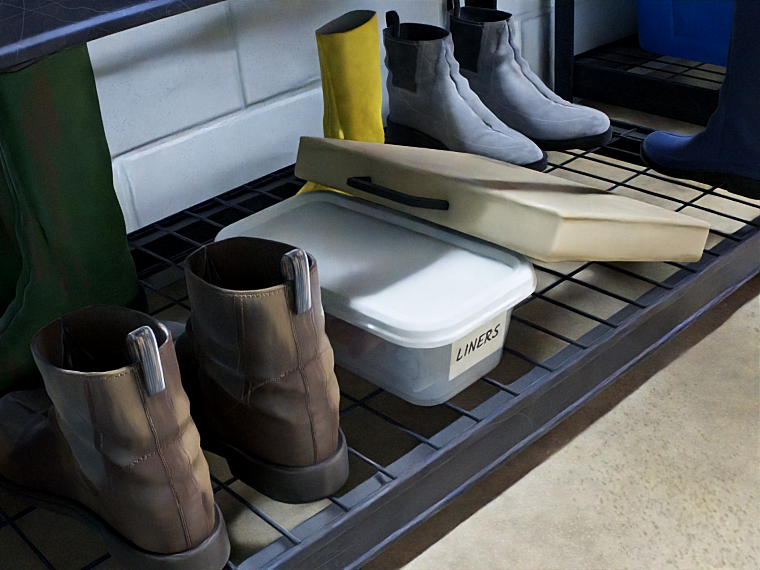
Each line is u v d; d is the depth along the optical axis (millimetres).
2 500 928
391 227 832
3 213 897
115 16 388
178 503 579
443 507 750
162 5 399
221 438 709
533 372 800
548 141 1165
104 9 385
